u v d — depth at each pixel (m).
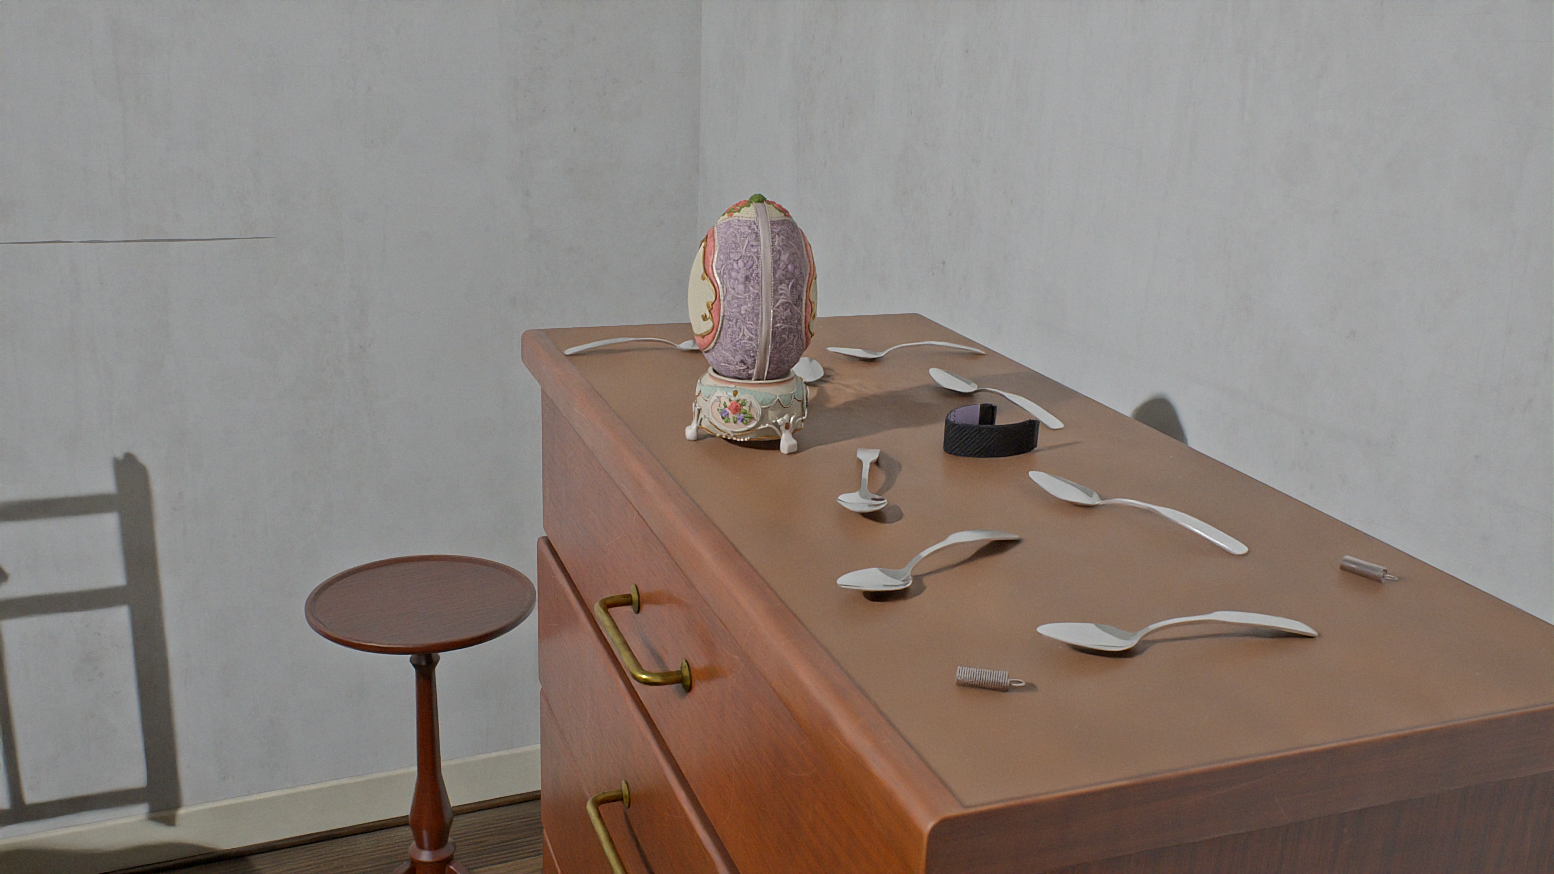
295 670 2.297
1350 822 0.663
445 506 2.321
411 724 2.408
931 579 0.791
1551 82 0.923
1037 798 0.577
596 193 2.274
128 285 2.030
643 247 2.332
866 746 0.617
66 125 1.940
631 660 0.935
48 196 1.956
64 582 2.111
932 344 1.281
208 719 2.261
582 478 1.188
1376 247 1.066
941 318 1.660
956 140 1.596
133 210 2.005
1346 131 1.082
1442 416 1.024
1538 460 0.956
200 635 2.217
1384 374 1.069
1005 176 1.512
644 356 1.248
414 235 2.175
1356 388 1.095
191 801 2.288
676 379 1.178
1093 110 1.364
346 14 2.045
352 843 2.372
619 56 2.225
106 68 1.940
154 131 1.987
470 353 2.264
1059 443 1.048
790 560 0.810
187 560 2.176
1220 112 1.205
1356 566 0.817
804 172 1.965
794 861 0.754
